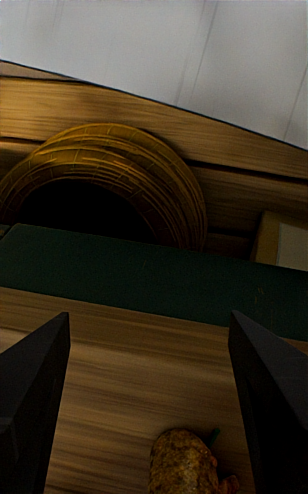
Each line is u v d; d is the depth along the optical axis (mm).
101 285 405
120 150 906
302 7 264
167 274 419
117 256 437
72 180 902
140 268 424
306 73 280
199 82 297
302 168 927
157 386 299
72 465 339
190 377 291
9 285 401
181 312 383
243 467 310
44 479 145
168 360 294
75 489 348
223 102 298
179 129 951
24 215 1000
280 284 415
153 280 412
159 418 308
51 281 407
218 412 297
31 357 140
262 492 135
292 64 279
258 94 291
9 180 926
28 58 313
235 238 1014
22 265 422
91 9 292
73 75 311
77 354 302
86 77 310
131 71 303
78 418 321
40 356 140
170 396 300
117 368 300
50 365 146
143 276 416
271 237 902
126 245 450
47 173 897
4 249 439
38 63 313
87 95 962
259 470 138
